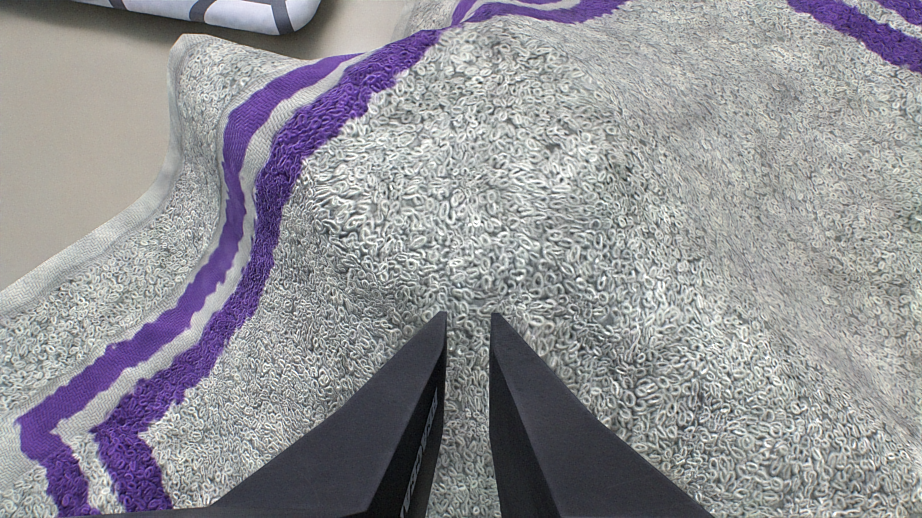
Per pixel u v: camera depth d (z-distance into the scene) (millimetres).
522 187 139
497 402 108
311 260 153
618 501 74
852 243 195
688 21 224
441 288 135
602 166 141
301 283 159
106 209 224
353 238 140
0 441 193
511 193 139
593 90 149
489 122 146
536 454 82
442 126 146
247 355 180
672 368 141
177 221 210
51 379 199
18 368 201
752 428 142
